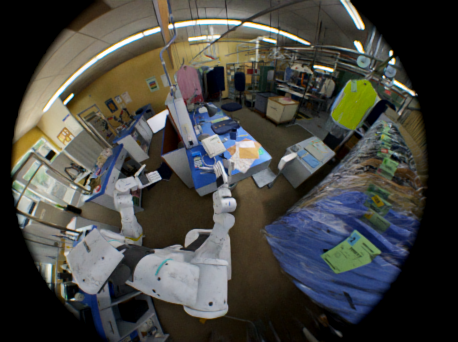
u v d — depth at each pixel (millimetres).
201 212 1465
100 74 1490
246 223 1295
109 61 1185
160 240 1215
